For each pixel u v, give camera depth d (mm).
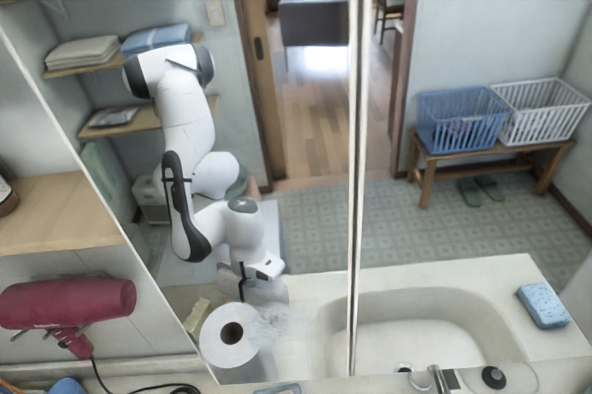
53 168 444
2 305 514
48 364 809
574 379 710
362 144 242
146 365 794
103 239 349
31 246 355
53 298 509
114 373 822
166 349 782
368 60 203
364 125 232
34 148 424
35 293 517
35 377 836
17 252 361
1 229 376
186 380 815
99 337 741
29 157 432
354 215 303
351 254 321
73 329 596
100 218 369
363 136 237
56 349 777
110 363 794
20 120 398
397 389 745
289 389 769
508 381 727
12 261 567
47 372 816
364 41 196
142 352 790
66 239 351
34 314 506
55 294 512
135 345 767
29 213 390
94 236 349
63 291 514
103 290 514
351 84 213
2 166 441
